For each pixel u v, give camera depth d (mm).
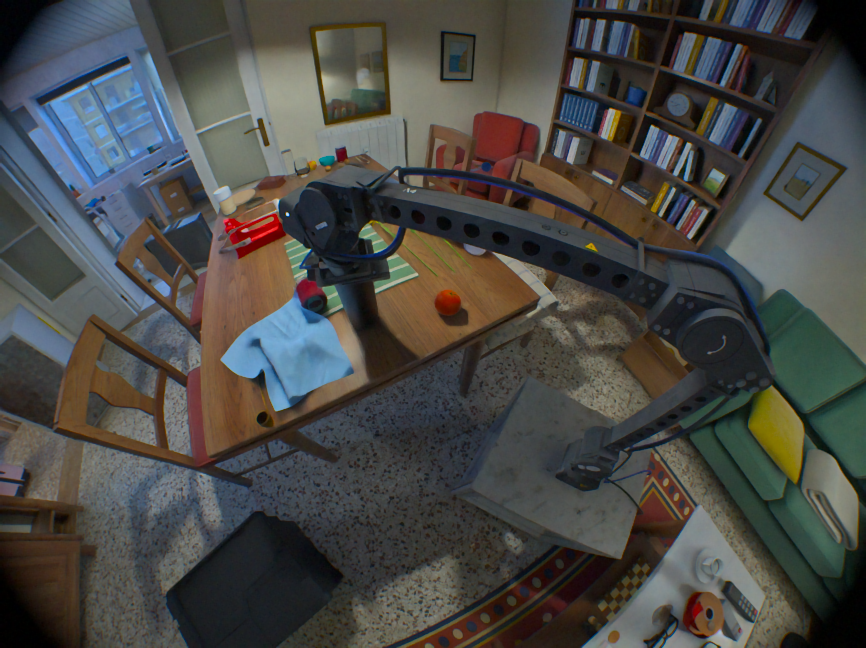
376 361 563
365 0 1031
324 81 1367
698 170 992
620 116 1106
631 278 178
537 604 684
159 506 804
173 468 947
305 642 562
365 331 611
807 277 621
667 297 160
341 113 1612
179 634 449
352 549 851
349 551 845
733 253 1000
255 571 558
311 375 532
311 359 543
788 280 723
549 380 1345
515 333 970
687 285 147
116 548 593
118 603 435
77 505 643
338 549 846
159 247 1580
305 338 549
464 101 1993
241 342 583
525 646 501
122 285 1444
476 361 985
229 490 941
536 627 618
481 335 641
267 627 442
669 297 157
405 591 749
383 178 234
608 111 1142
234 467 1015
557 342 1494
